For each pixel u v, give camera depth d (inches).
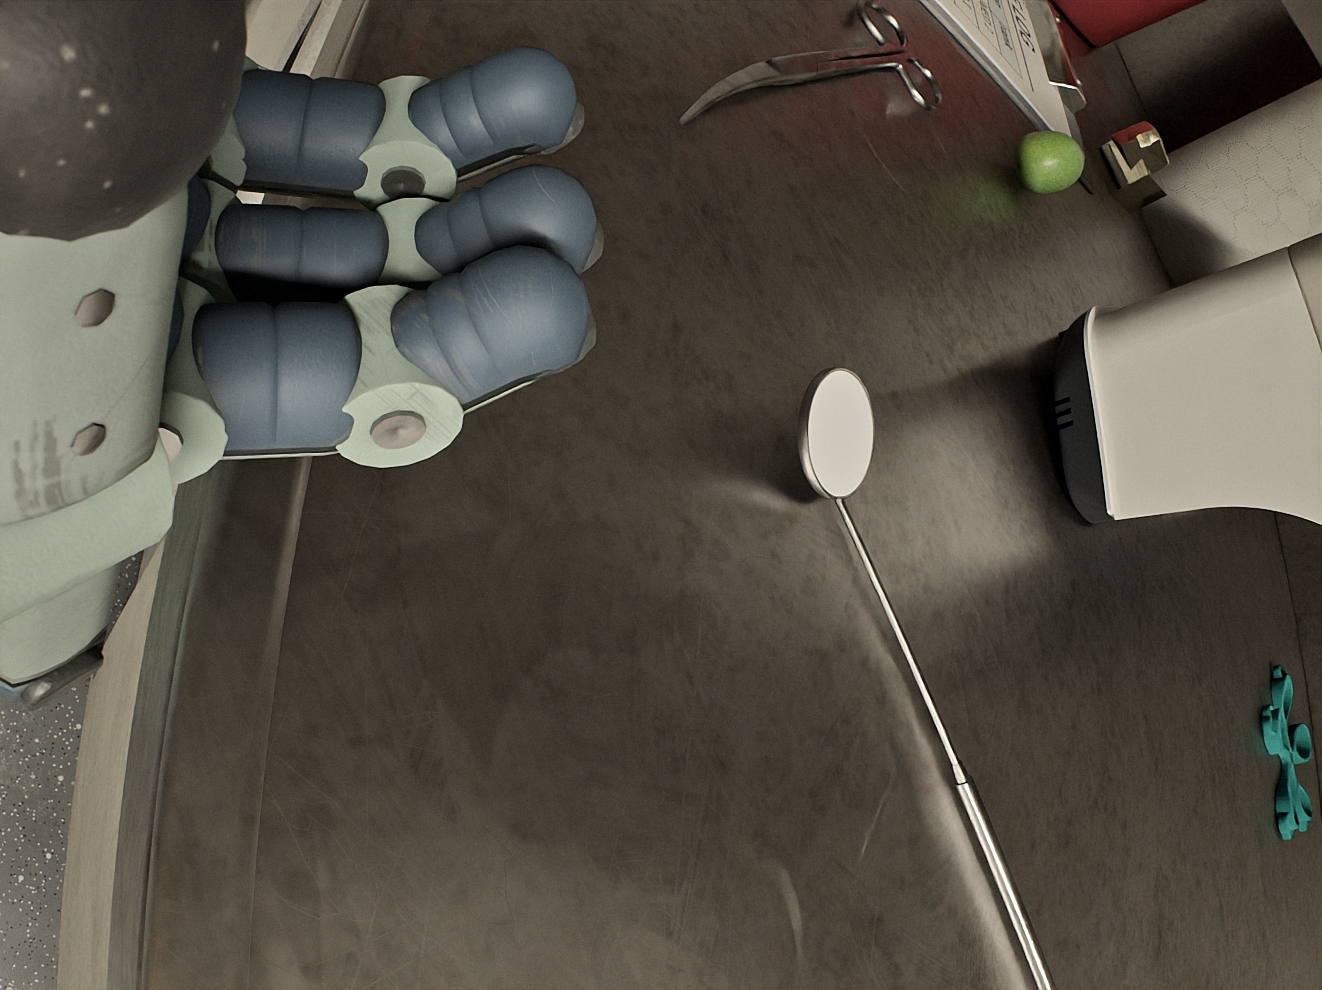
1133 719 10.28
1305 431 8.04
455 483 5.03
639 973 4.82
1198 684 12.41
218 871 3.29
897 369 8.63
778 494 6.85
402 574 4.65
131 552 2.07
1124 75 25.93
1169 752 10.90
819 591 6.84
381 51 5.13
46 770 29.09
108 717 17.42
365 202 3.54
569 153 6.46
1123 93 24.21
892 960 6.21
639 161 6.97
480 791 4.56
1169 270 19.05
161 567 5.00
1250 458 8.52
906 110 11.05
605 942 4.74
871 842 6.42
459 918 4.24
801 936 5.70
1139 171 16.89
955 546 8.39
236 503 3.84
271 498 3.96
